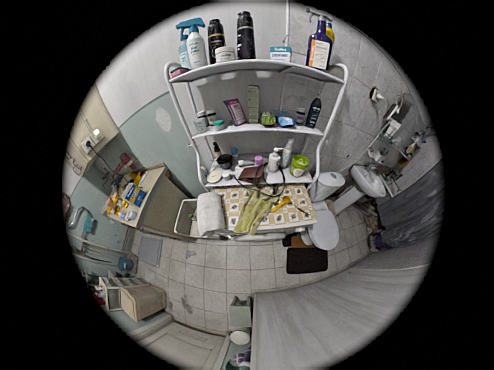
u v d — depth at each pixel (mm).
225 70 226
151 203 524
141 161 576
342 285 482
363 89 188
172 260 904
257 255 1015
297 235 1129
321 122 447
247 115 449
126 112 212
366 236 948
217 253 1023
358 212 1214
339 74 186
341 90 176
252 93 280
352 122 391
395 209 513
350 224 1119
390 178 744
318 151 433
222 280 836
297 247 1031
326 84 256
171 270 821
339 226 1131
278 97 364
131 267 607
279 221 431
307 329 182
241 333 336
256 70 246
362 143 505
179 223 771
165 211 666
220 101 370
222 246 1076
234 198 507
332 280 656
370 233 932
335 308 259
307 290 639
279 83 303
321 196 836
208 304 639
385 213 686
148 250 906
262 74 269
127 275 506
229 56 129
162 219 619
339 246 966
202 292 722
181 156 634
